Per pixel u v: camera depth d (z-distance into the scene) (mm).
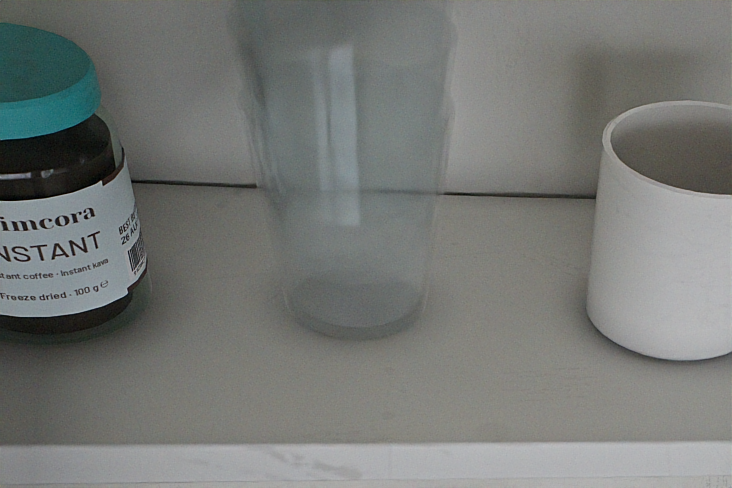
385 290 531
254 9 525
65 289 460
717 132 507
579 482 776
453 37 542
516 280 546
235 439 449
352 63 546
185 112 556
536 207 596
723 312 489
